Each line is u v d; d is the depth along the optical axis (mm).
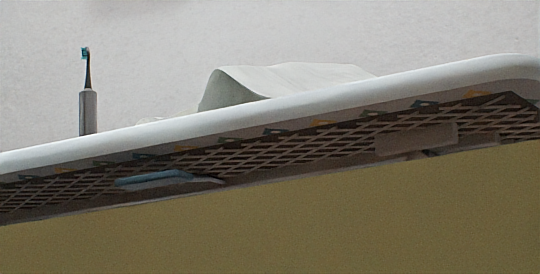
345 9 1749
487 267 166
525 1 1610
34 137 2002
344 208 179
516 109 1112
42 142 1991
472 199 169
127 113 1913
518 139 1222
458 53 1646
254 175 1309
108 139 1226
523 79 1028
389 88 1077
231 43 1838
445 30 1663
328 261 178
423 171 173
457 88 1047
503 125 1160
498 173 168
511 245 165
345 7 1749
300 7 1788
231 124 1155
